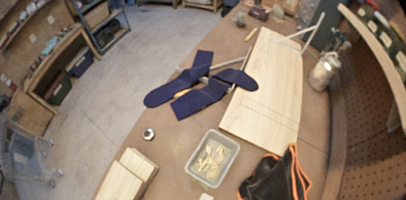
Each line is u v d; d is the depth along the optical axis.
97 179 1.050
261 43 0.526
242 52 0.519
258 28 0.621
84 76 1.710
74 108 1.440
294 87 0.417
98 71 1.731
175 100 0.411
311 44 0.578
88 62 1.732
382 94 0.120
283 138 0.336
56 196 0.845
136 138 0.364
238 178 0.312
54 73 1.398
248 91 0.408
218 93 0.412
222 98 0.419
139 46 1.930
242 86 0.406
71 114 1.396
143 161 0.299
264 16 0.629
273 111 0.375
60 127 1.301
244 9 0.741
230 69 0.452
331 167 0.276
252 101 0.392
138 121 0.388
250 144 0.353
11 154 0.878
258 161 0.330
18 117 0.686
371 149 0.131
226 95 0.424
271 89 0.412
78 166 1.089
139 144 0.356
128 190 0.249
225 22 0.636
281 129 0.349
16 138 0.693
